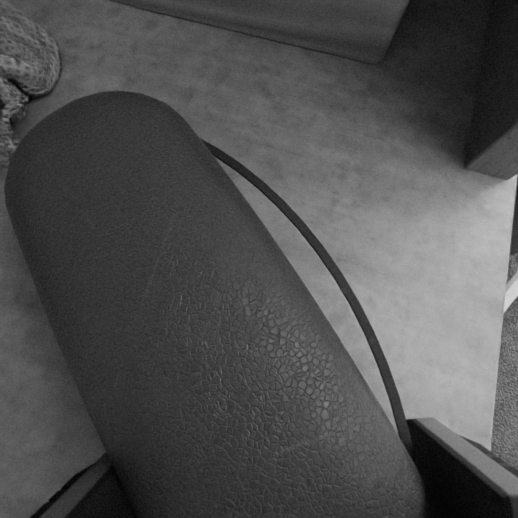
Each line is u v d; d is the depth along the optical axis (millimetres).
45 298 77
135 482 66
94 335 71
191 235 74
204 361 67
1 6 122
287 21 128
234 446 63
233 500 61
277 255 79
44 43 129
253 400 65
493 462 64
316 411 65
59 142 83
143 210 76
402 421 79
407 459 70
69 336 73
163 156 81
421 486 68
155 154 81
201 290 70
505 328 898
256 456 63
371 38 125
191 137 88
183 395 66
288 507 61
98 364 70
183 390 66
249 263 74
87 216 76
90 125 83
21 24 126
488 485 57
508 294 788
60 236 76
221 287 71
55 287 75
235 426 64
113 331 70
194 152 84
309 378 67
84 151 81
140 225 75
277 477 62
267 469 62
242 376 66
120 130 82
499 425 835
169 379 66
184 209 76
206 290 70
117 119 83
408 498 64
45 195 79
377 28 121
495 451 820
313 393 66
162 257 72
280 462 62
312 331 72
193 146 86
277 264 77
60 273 75
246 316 69
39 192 80
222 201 79
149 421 66
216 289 71
